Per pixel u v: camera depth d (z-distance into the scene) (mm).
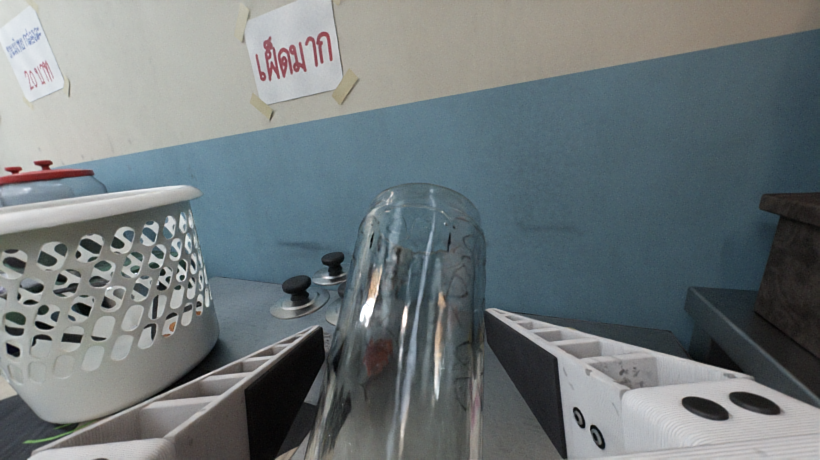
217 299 627
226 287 685
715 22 304
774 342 274
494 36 384
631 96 349
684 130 340
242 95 580
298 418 314
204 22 560
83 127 848
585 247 422
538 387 70
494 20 378
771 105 307
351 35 457
